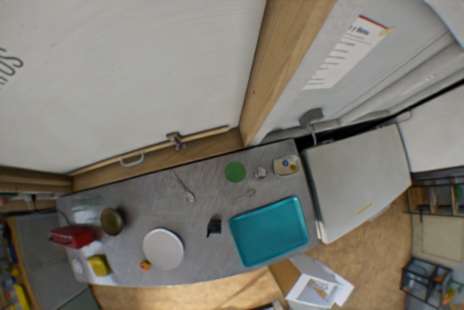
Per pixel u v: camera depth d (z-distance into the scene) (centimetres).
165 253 61.0
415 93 57.4
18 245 49.2
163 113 40.7
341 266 144.6
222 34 21.0
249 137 54.2
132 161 65.1
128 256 59.9
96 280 54.3
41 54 9.1
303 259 105.0
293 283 70.3
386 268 142.7
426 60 22.4
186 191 67.0
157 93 31.3
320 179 76.2
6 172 22.0
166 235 62.7
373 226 155.6
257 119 39.4
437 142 55.2
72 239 45.2
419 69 26.4
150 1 11.9
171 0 12.8
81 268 53.6
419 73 27.1
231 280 138.9
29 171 33.9
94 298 115.6
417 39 15.3
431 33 12.0
